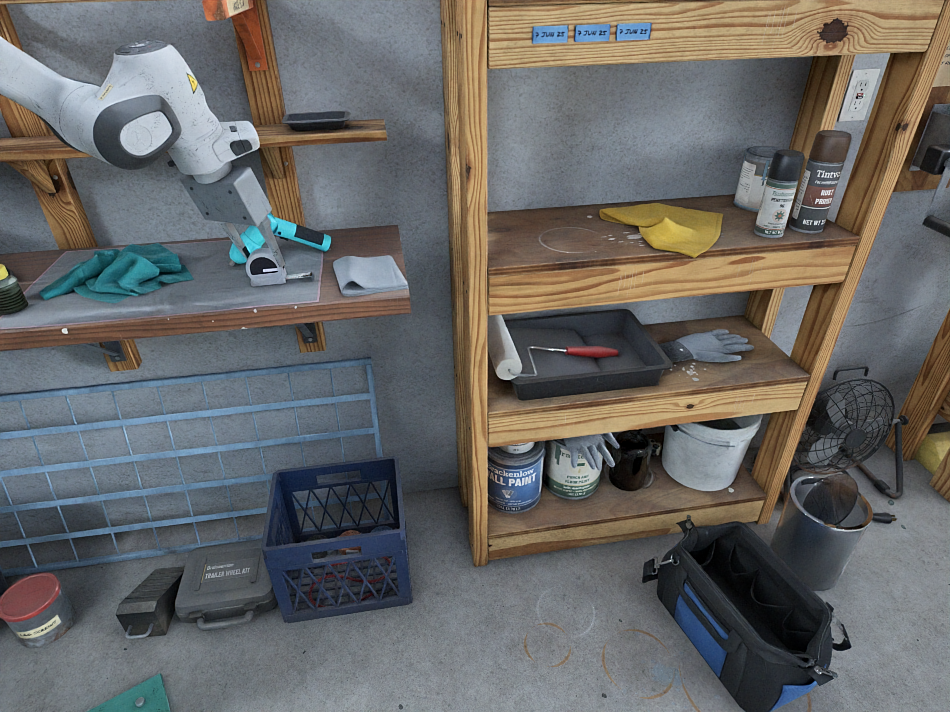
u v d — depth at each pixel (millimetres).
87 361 1467
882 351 1890
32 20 1088
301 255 1225
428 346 1604
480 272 1165
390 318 1539
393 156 1322
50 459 1602
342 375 1609
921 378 1870
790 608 1400
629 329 1590
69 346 1438
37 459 1596
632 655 1435
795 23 1010
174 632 1502
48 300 1075
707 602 1356
